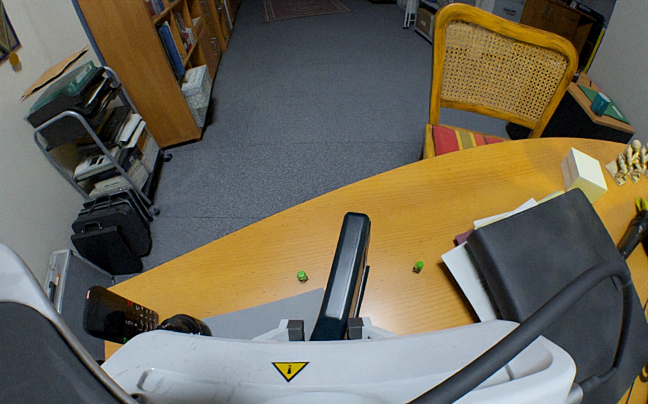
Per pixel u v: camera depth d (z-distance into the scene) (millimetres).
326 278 332
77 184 1023
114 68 1028
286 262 347
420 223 367
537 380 51
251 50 2381
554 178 397
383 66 2022
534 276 238
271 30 2696
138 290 328
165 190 1402
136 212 1129
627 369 138
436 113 878
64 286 734
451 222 364
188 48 1504
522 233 270
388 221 373
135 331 247
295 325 155
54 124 734
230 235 374
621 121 739
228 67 2199
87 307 186
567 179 379
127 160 1124
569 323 198
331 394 61
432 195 393
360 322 156
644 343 145
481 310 266
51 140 783
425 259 337
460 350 94
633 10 447
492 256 259
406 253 344
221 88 1979
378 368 91
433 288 313
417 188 402
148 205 1349
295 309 311
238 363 96
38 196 783
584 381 57
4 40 440
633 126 721
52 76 576
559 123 988
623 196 357
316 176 1383
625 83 709
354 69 2002
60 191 941
